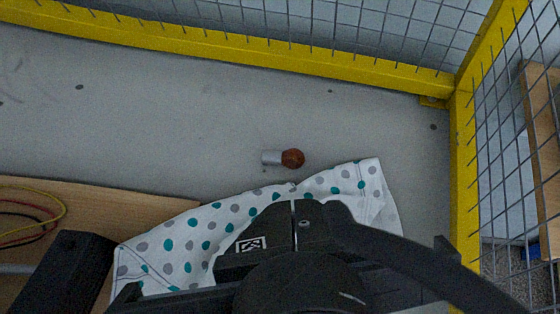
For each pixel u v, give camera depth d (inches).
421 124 16.97
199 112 14.20
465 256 12.61
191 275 10.47
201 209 11.19
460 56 18.76
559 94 16.43
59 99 12.74
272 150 14.36
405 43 18.08
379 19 16.67
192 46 13.91
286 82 16.07
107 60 14.08
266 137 14.55
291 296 4.12
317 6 15.97
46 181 10.59
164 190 12.35
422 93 16.66
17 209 10.03
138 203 11.11
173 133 13.46
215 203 11.65
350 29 17.28
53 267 8.42
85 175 11.74
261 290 4.34
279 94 15.68
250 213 12.47
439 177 15.89
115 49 14.43
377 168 13.71
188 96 14.39
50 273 8.35
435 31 17.26
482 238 49.39
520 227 45.06
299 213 7.88
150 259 9.48
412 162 15.88
